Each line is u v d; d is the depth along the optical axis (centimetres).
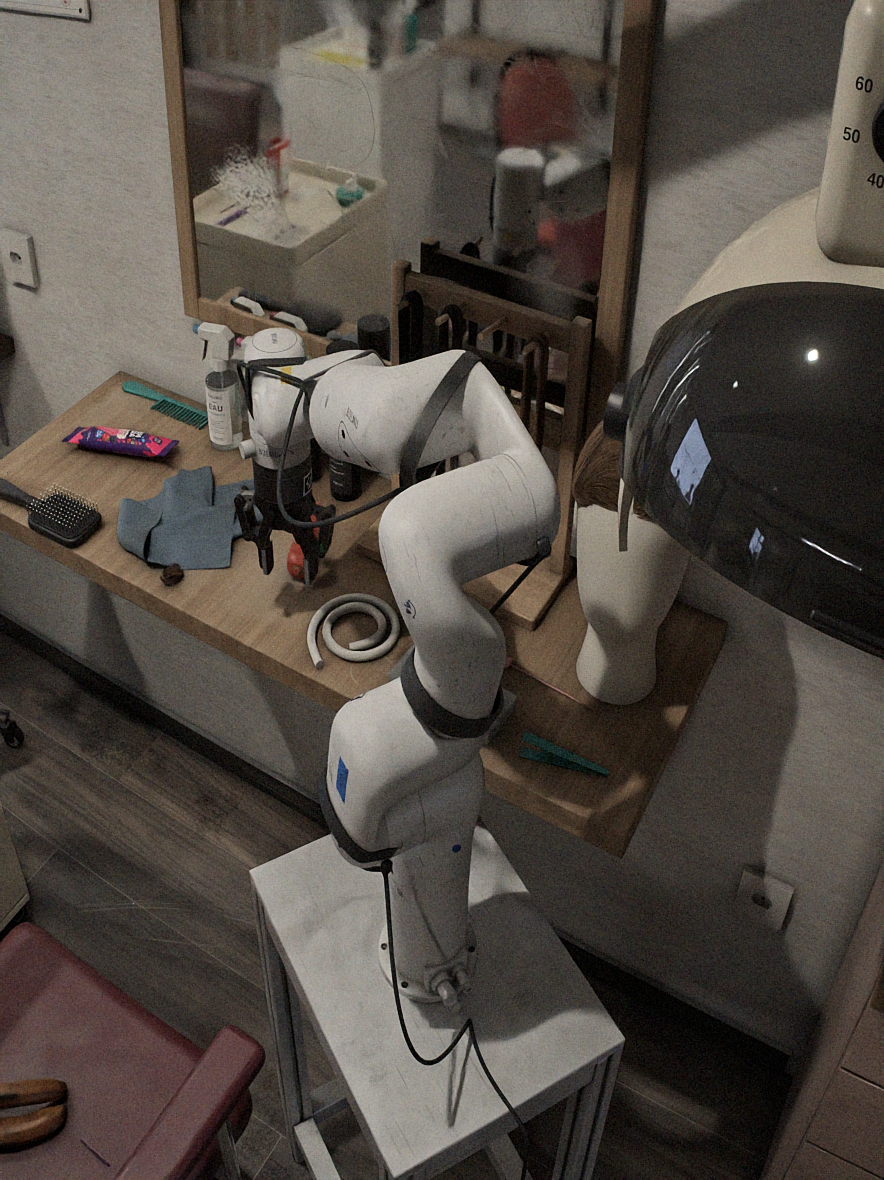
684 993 199.6
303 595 157.4
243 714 232.5
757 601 151.3
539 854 202.4
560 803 131.8
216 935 214.7
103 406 192.1
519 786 133.8
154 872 224.8
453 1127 117.7
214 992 205.6
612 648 140.3
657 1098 192.0
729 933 185.6
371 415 97.9
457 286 146.4
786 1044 191.5
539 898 208.7
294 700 220.2
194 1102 118.7
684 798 176.3
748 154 122.6
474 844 145.7
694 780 173.3
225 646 152.9
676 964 196.9
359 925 136.3
